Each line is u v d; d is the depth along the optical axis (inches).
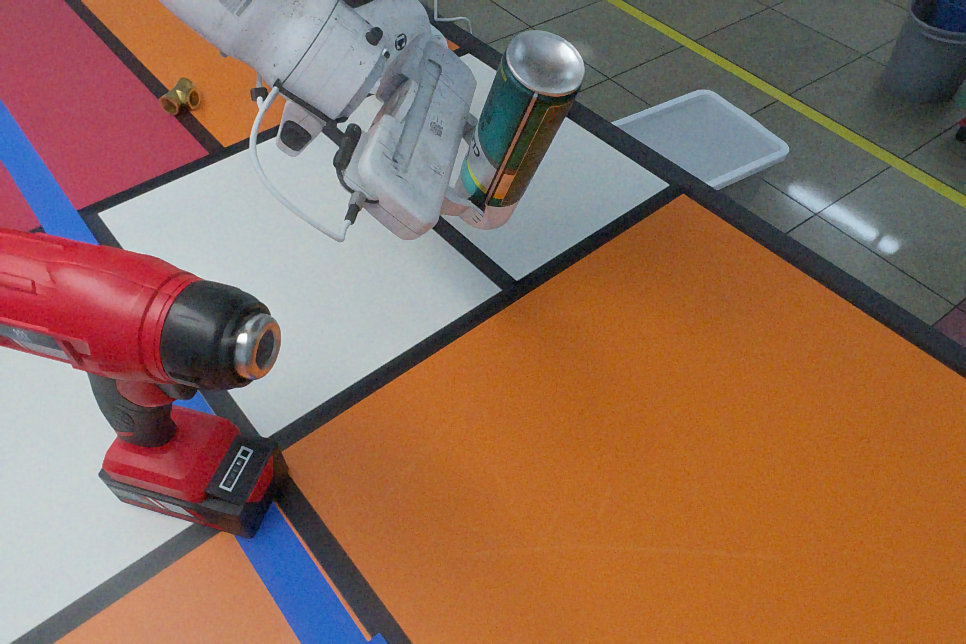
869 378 26.63
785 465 24.27
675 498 23.45
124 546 22.18
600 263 30.24
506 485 23.66
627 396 25.97
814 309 28.76
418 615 20.98
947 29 92.70
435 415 25.35
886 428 25.26
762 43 105.20
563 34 106.08
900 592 21.59
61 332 15.11
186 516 22.33
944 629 20.92
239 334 15.14
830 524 22.95
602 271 29.95
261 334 15.34
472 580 21.65
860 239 78.90
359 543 22.34
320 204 32.38
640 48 103.85
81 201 32.30
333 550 22.19
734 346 27.51
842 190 84.19
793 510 23.23
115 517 22.78
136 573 21.65
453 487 23.59
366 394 25.88
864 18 110.34
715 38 105.93
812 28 108.17
